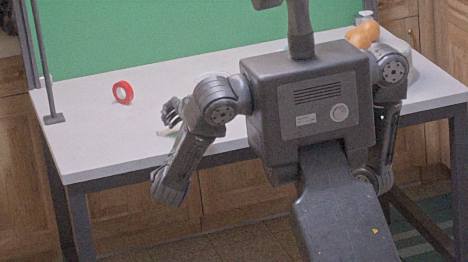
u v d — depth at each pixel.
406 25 4.573
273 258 4.467
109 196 4.464
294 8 2.918
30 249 4.445
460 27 4.385
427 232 4.076
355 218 2.960
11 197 4.357
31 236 4.429
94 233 4.497
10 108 4.242
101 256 4.607
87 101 3.881
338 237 2.933
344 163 3.010
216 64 4.077
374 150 3.145
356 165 3.060
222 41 4.194
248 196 4.628
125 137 3.573
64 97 3.937
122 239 4.610
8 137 4.277
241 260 4.478
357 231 2.946
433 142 4.781
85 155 3.480
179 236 4.675
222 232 4.698
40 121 3.777
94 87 3.994
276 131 2.942
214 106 2.932
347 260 2.911
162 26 4.118
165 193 3.141
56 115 3.748
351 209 2.969
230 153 3.499
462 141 3.694
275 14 4.212
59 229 4.212
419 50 4.624
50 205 4.409
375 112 3.109
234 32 4.195
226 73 3.781
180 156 3.063
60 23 4.020
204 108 2.938
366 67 2.954
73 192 3.410
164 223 4.565
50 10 3.996
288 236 4.612
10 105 4.239
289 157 2.977
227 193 4.601
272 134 2.942
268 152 2.956
